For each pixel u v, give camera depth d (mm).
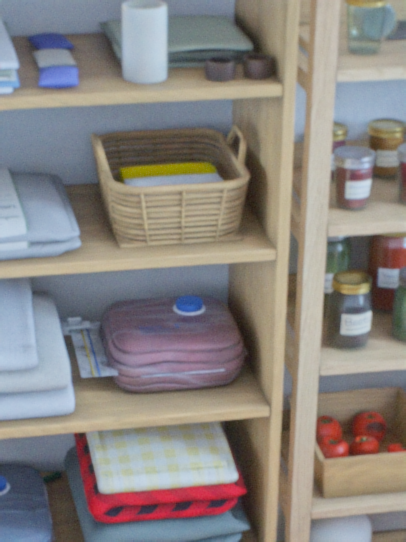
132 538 2577
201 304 2606
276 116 2285
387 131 2573
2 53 2201
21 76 2257
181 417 2474
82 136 2604
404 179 2481
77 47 2415
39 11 2483
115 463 2568
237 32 2373
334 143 2572
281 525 3096
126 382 2510
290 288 2808
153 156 2646
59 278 2729
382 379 2965
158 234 2354
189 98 2206
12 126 2572
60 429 2443
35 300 2612
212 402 2511
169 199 2319
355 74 2300
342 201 2478
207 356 2504
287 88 2224
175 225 2350
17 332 2427
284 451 2889
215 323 2565
